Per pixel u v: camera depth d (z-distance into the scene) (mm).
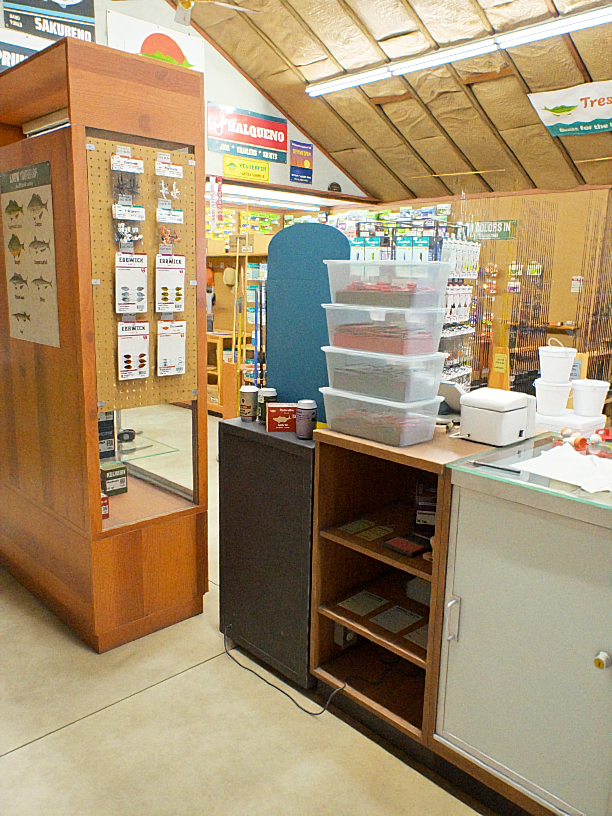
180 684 2244
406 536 2006
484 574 1629
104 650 2418
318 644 2136
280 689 2219
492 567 1610
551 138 6889
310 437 2102
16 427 2700
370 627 1984
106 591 2384
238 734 2007
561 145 6936
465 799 1776
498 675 1636
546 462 1679
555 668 1521
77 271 2127
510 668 1608
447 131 7378
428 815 1720
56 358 2329
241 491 2308
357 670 2143
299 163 8491
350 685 2064
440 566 1713
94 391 2228
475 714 1702
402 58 6504
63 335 2264
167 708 2119
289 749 1948
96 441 2262
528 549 1533
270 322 2324
